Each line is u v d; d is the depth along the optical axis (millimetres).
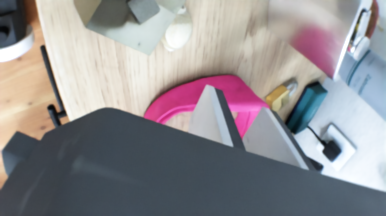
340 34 167
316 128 536
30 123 1113
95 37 161
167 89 236
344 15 156
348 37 161
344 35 164
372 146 404
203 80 244
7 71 871
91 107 201
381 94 266
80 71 172
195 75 244
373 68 274
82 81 179
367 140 413
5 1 555
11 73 890
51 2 126
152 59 203
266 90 342
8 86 916
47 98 1088
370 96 284
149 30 131
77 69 170
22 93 984
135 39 130
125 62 190
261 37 257
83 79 178
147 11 115
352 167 462
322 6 171
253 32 245
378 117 378
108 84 195
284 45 291
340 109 460
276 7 219
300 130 461
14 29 619
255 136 107
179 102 224
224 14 209
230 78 262
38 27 844
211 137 76
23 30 663
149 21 127
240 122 340
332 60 188
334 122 483
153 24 130
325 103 492
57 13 134
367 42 157
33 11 788
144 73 208
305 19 194
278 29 235
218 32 221
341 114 460
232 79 262
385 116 271
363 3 138
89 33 157
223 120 78
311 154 571
